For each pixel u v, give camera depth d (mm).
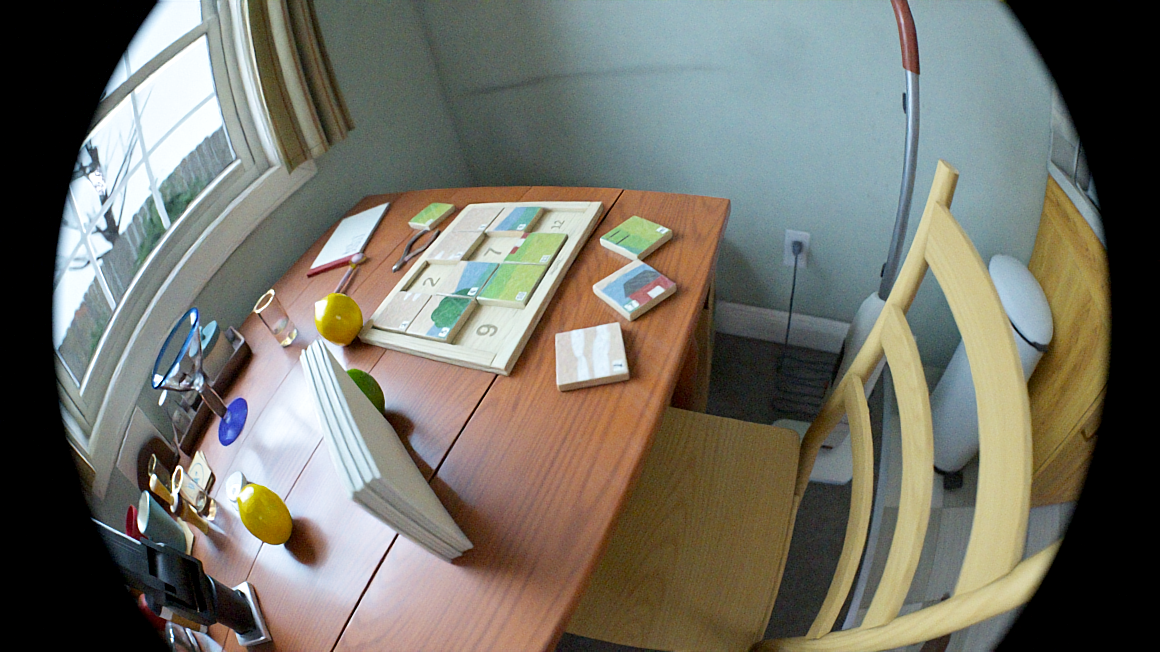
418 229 674
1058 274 345
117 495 222
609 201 604
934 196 264
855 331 662
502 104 1094
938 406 776
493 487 325
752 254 1121
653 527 553
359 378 366
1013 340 143
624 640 431
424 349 440
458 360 423
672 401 801
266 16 417
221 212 620
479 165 1297
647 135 1004
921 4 349
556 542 283
